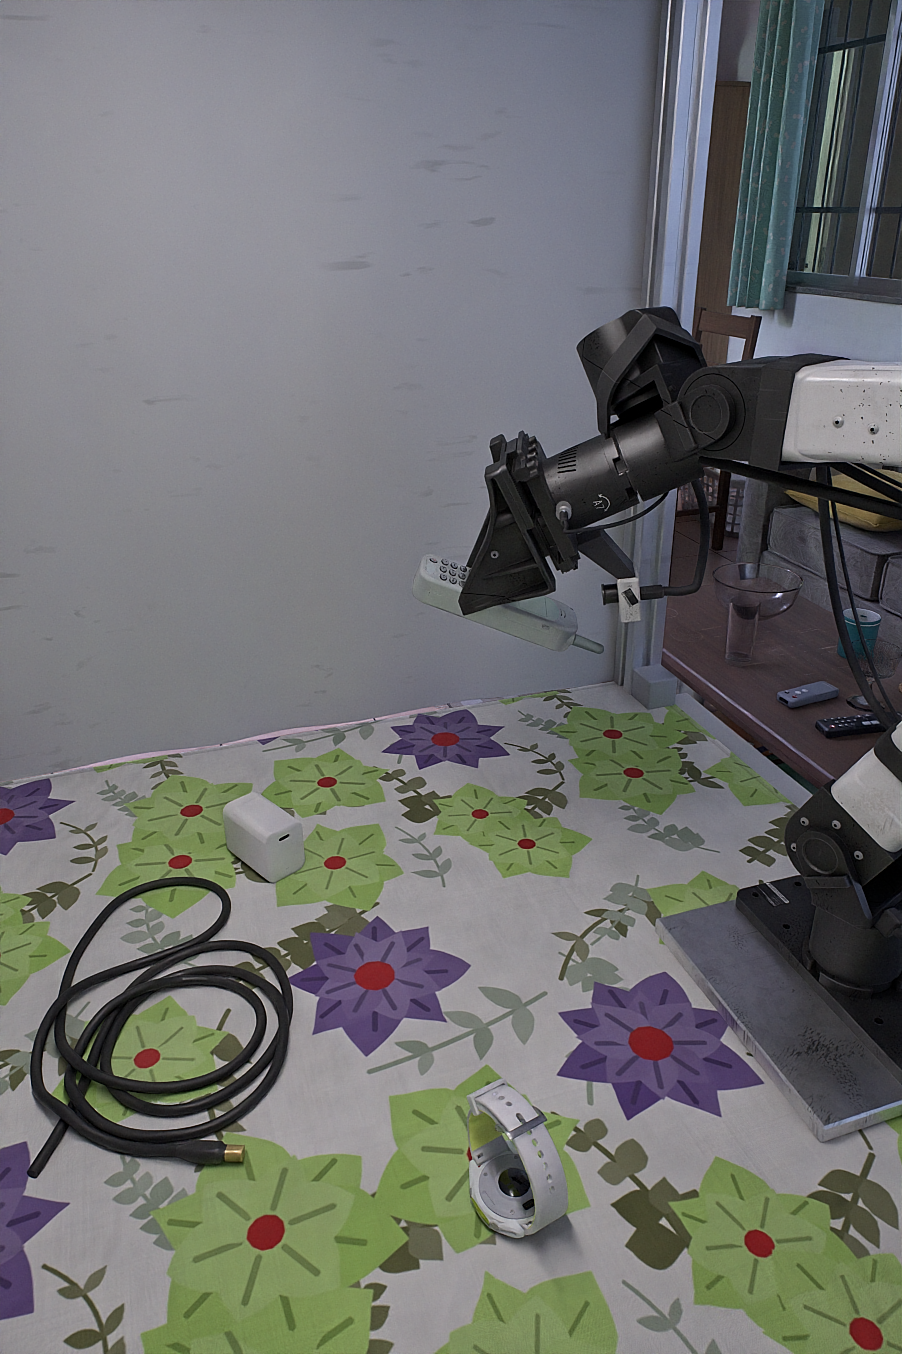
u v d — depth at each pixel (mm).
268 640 1020
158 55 780
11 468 866
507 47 862
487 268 936
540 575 723
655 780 972
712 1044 667
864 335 3899
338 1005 701
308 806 933
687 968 725
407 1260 532
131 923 782
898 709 1926
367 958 745
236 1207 560
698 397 617
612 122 914
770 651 2178
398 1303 511
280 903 804
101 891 819
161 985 707
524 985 718
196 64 793
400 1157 589
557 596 1103
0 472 864
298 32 805
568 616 773
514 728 1069
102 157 796
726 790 954
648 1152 591
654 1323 501
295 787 964
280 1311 507
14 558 896
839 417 566
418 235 903
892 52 3629
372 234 887
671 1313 505
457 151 886
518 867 846
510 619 751
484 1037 673
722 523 4079
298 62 814
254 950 745
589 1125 609
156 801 942
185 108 802
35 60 758
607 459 683
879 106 3710
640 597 745
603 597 751
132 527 925
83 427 877
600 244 957
